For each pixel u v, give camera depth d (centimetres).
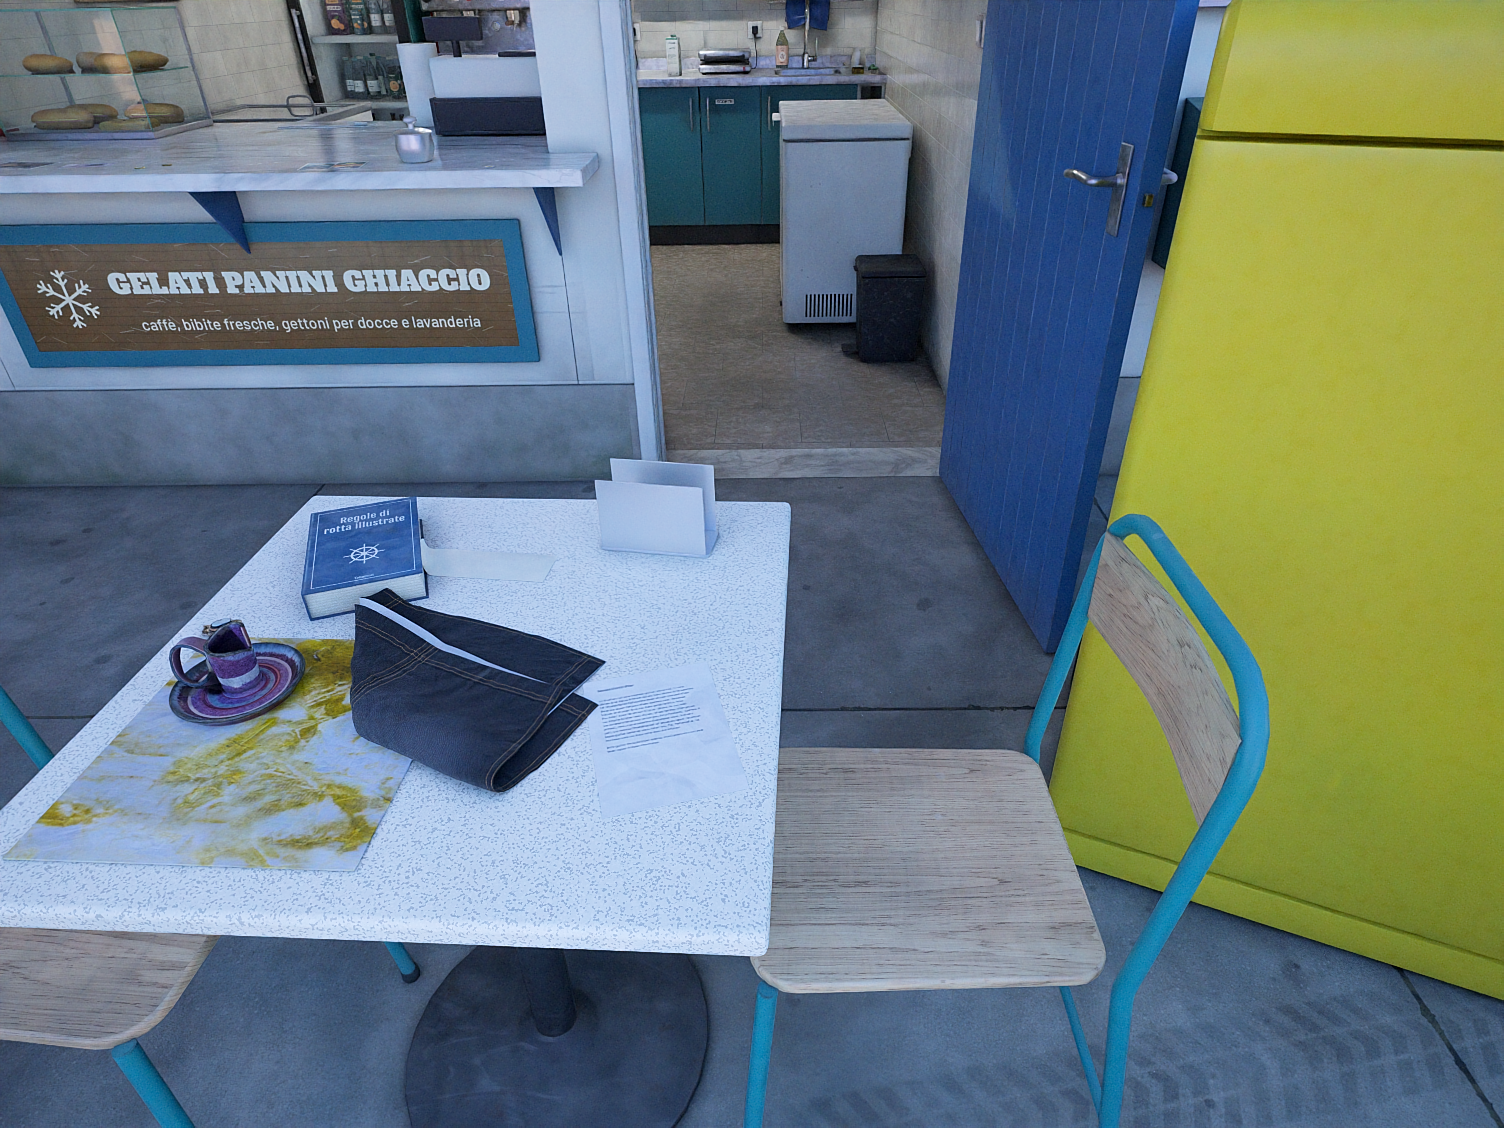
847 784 115.6
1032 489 209.5
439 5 483.9
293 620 99.2
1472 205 93.2
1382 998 138.1
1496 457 103.0
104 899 68.9
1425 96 90.6
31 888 69.9
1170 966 143.0
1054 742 185.3
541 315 259.9
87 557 252.3
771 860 71.6
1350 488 110.8
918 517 264.2
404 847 72.6
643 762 80.1
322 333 259.9
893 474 287.3
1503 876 126.8
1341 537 113.9
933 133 359.1
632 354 264.6
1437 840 128.3
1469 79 88.7
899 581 236.0
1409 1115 124.0
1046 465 200.6
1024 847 106.8
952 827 109.5
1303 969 142.3
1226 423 113.0
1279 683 126.6
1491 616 111.2
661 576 105.5
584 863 71.0
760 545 111.0
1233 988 139.8
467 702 85.9
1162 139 150.4
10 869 71.5
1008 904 100.3
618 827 74.0
